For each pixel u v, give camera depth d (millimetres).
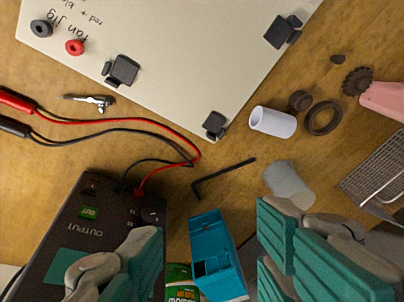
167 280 340
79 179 222
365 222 379
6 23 160
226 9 163
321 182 305
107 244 184
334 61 199
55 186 249
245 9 164
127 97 191
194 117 210
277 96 221
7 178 235
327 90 225
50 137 215
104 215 205
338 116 236
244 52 182
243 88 200
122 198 234
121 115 211
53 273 146
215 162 260
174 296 322
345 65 212
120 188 234
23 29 154
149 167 251
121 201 230
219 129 216
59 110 201
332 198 329
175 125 225
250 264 327
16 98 184
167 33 167
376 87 215
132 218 221
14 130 196
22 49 170
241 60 185
